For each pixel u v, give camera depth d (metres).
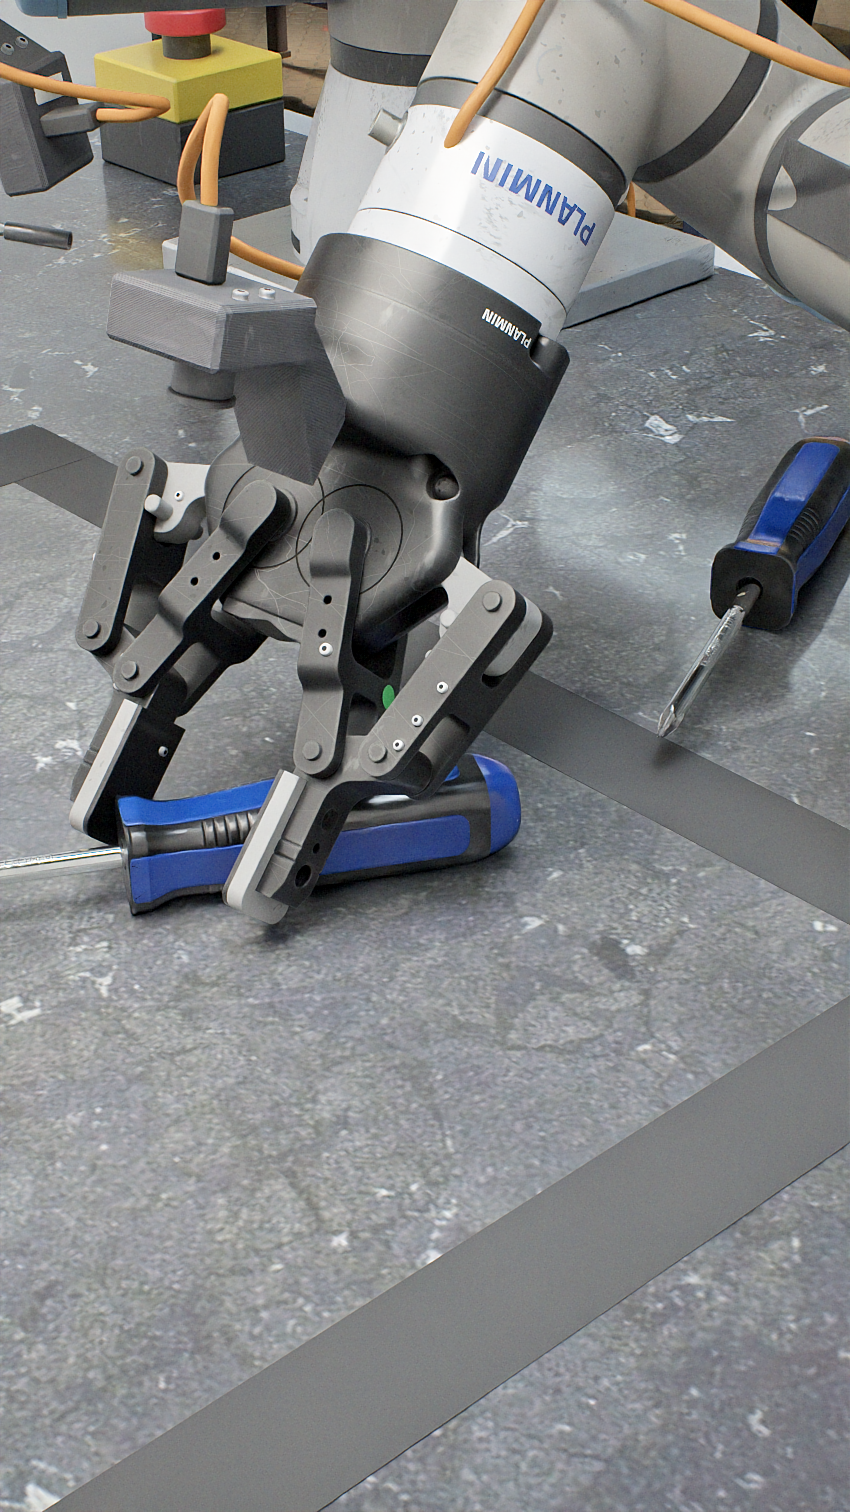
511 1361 0.496
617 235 1.067
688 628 0.777
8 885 0.653
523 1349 0.499
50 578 0.815
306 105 4.429
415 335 0.608
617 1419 0.483
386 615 0.620
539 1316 0.507
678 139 0.652
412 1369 0.495
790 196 0.644
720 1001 0.603
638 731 0.720
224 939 0.629
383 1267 0.522
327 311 0.616
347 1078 0.578
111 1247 0.528
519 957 0.620
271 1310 0.511
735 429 0.917
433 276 0.609
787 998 0.603
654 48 0.629
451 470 0.614
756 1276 0.517
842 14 4.948
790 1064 0.580
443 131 0.622
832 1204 0.537
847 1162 0.549
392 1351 0.499
